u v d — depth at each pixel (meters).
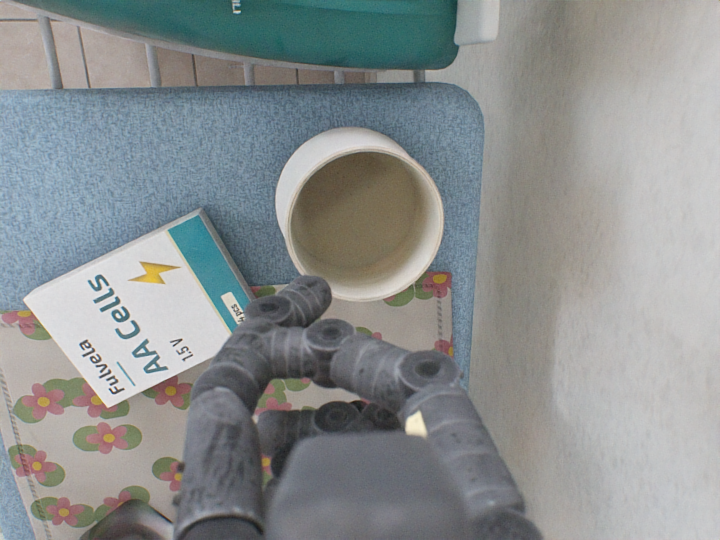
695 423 0.293
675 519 0.314
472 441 0.131
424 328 0.374
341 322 0.174
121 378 0.330
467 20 0.251
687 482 0.303
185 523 0.116
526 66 0.454
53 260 0.319
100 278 0.308
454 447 0.130
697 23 0.273
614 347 0.361
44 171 0.302
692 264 0.287
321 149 0.277
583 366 0.400
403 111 0.323
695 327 0.288
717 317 0.273
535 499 0.496
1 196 0.303
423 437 0.066
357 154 0.315
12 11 0.992
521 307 0.496
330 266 0.322
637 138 0.323
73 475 0.369
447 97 0.325
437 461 0.056
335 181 0.322
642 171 0.321
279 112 0.312
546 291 0.447
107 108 0.296
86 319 0.314
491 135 0.536
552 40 0.410
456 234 0.356
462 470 0.124
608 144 0.351
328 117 0.317
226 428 0.136
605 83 0.350
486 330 0.586
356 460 0.056
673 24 0.288
